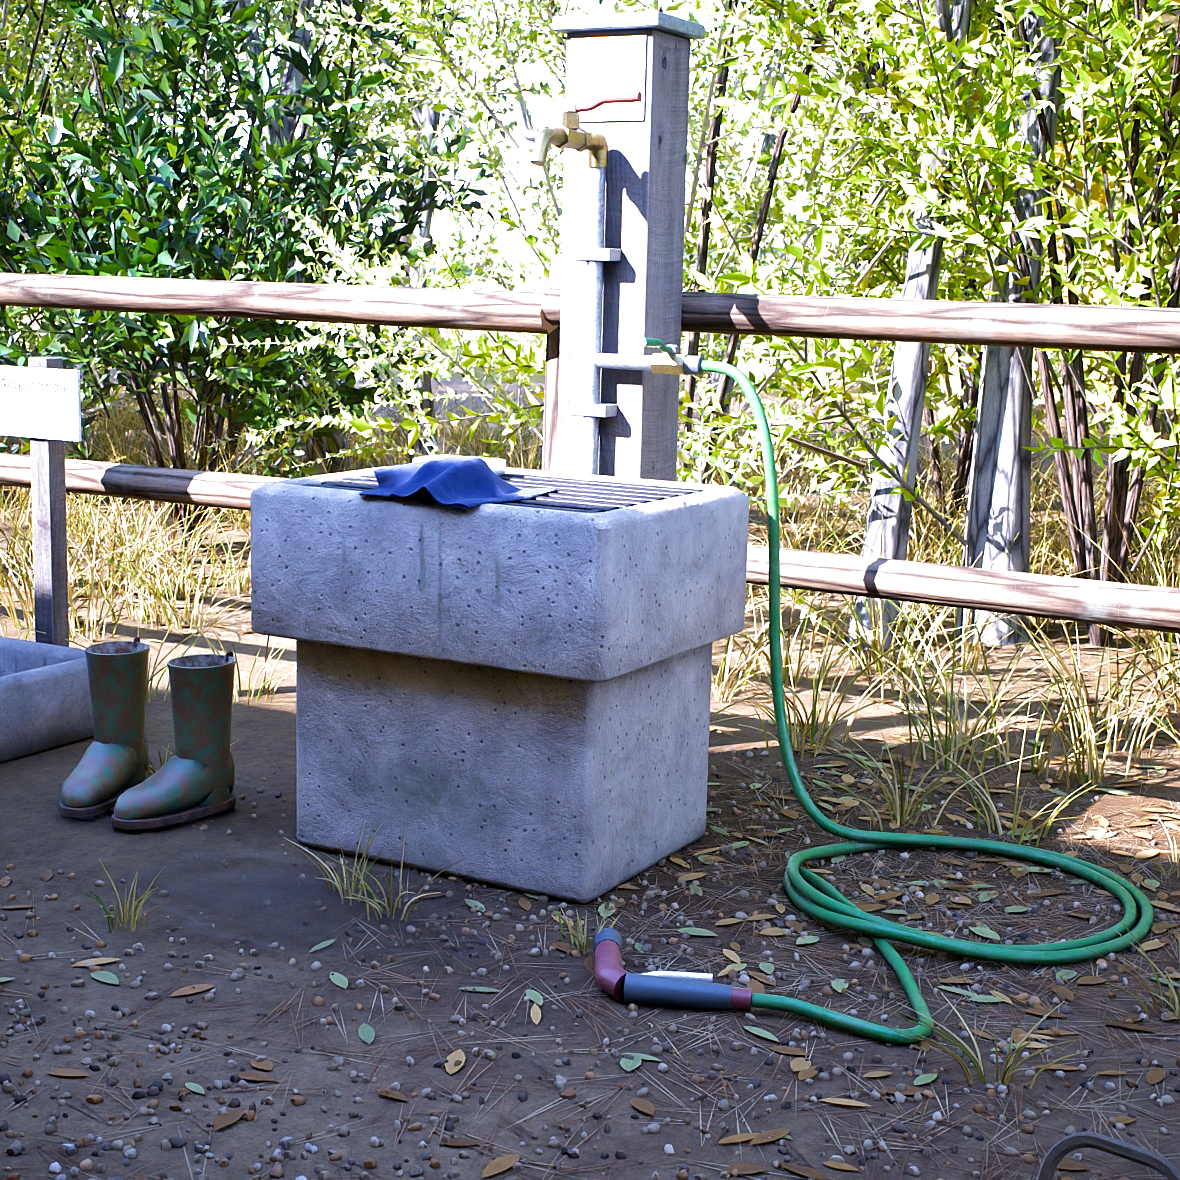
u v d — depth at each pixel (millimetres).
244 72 5196
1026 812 2763
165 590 4056
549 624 2217
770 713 3091
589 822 2294
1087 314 2443
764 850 2563
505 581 2239
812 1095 1791
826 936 2233
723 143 4091
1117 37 3350
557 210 4031
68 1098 1750
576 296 2671
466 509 2260
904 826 2694
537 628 2226
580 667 2204
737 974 2102
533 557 2215
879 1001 2033
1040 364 4025
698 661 2521
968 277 4522
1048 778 2953
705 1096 1781
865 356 3930
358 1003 1980
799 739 3111
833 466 7017
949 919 2301
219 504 3203
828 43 4152
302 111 4384
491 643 2261
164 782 2598
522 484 2522
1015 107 3887
